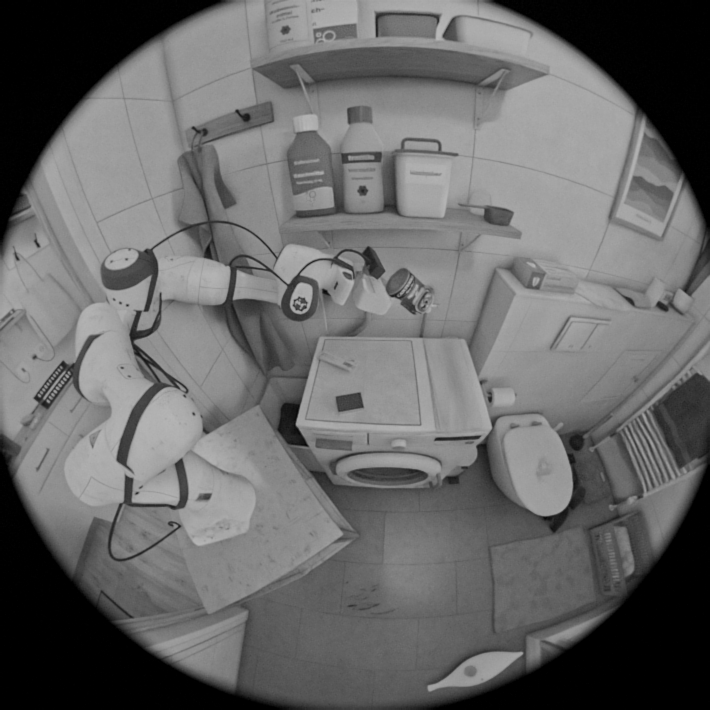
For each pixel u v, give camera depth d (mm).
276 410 1293
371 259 528
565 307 593
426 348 857
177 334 602
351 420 665
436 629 618
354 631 648
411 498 1167
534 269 573
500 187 524
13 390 479
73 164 189
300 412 692
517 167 470
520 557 803
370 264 521
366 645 589
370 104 415
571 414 1075
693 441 391
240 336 889
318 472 1314
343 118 446
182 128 426
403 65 290
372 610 729
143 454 208
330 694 379
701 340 432
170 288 400
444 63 259
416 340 896
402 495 1185
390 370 794
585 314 596
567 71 225
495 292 720
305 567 812
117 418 207
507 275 668
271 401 1238
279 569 354
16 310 493
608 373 791
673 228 383
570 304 582
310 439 725
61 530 548
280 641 588
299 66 271
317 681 433
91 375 214
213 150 450
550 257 642
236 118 421
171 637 273
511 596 660
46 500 530
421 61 264
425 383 746
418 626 645
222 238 591
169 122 383
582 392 912
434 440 660
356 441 700
